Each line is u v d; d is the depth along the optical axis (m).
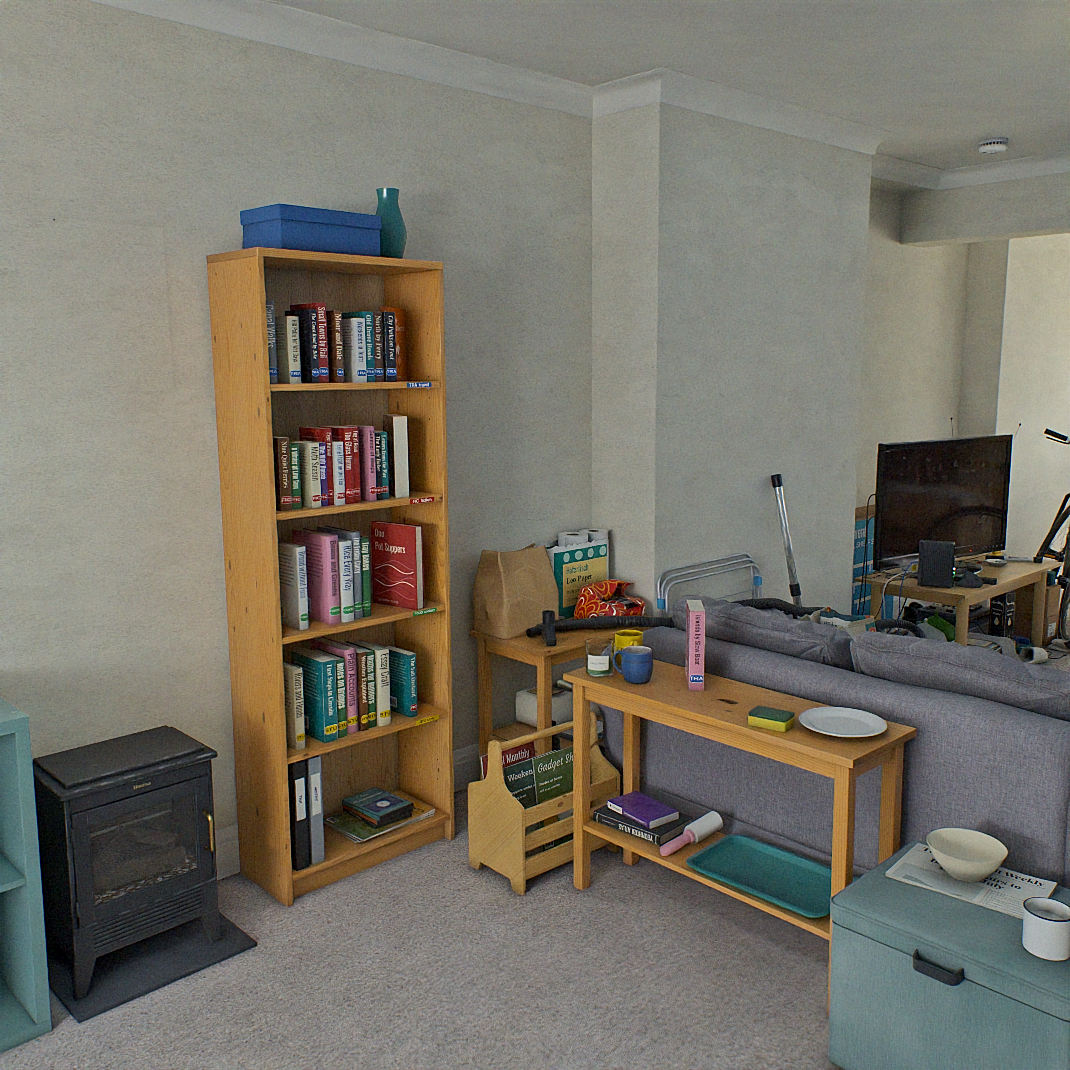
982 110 4.137
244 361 2.755
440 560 3.189
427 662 3.299
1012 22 3.078
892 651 2.664
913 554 5.116
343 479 2.927
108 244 2.685
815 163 4.262
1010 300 6.195
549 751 3.464
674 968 2.613
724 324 3.968
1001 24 3.093
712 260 3.876
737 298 4.006
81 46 2.595
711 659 2.934
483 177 3.496
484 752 3.684
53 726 2.723
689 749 3.030
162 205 2.769
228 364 2.821
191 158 2.809
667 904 2.917
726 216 3.903
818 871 2.673
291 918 2.862
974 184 5.374
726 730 2.555
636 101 3.645
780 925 2.809
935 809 2.492
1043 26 3.122
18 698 2.655
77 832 2.444
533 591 3.579
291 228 2.744
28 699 2.672
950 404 6.324
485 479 3.647
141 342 2.768
